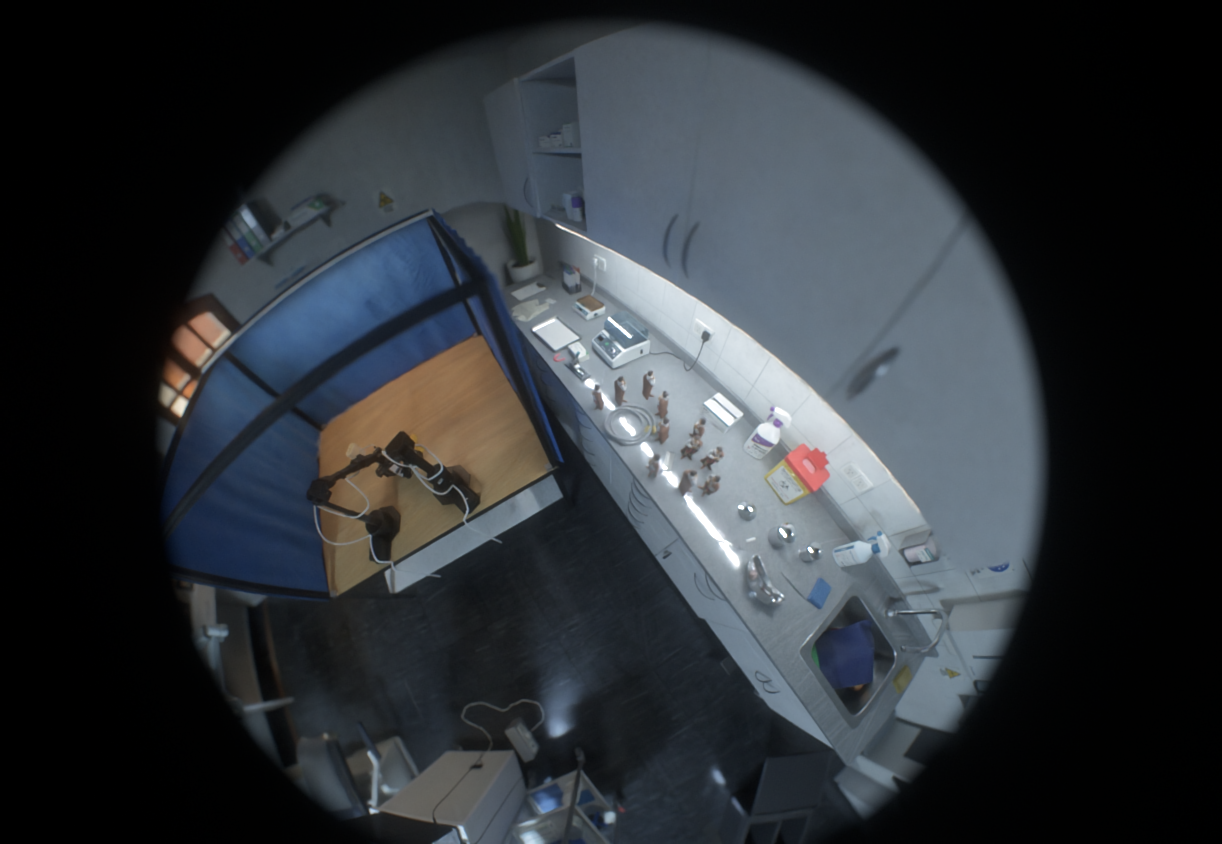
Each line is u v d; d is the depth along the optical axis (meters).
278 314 0.829
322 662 1.314
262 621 1.382
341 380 1.348
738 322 0.574
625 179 0.550
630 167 0.509
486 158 1.200
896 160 0.136
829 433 0.784
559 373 1.275
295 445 1.179
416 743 1.129
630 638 1.499
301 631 1.405
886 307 0.280
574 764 1.129
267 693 1.061
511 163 0.918
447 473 1.146
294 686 1.169
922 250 0.186
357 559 1.056
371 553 1.021
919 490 0.347
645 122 0.380
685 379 1.234
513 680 1.385
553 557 1.748
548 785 0.930
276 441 1.012
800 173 0.258
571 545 1.783
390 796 0.759
